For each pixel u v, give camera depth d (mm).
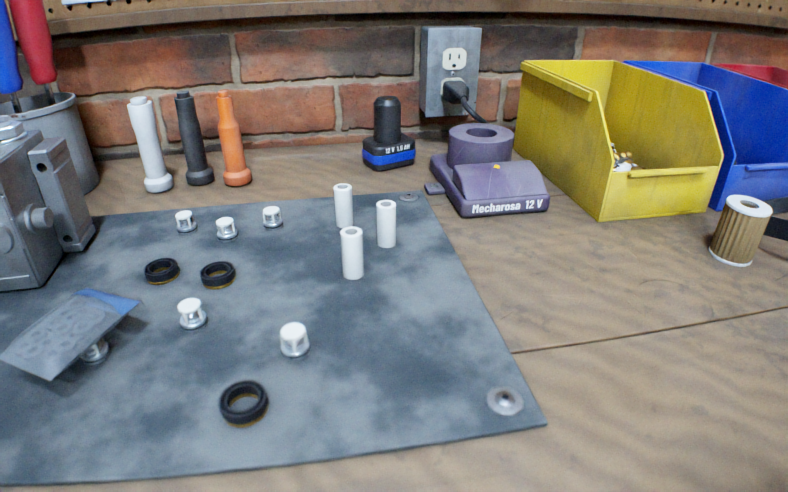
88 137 637
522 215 494
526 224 477
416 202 514
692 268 404
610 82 643
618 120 636
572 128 511
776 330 329
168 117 645
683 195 481
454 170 507
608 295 373
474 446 255
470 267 409
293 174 597
